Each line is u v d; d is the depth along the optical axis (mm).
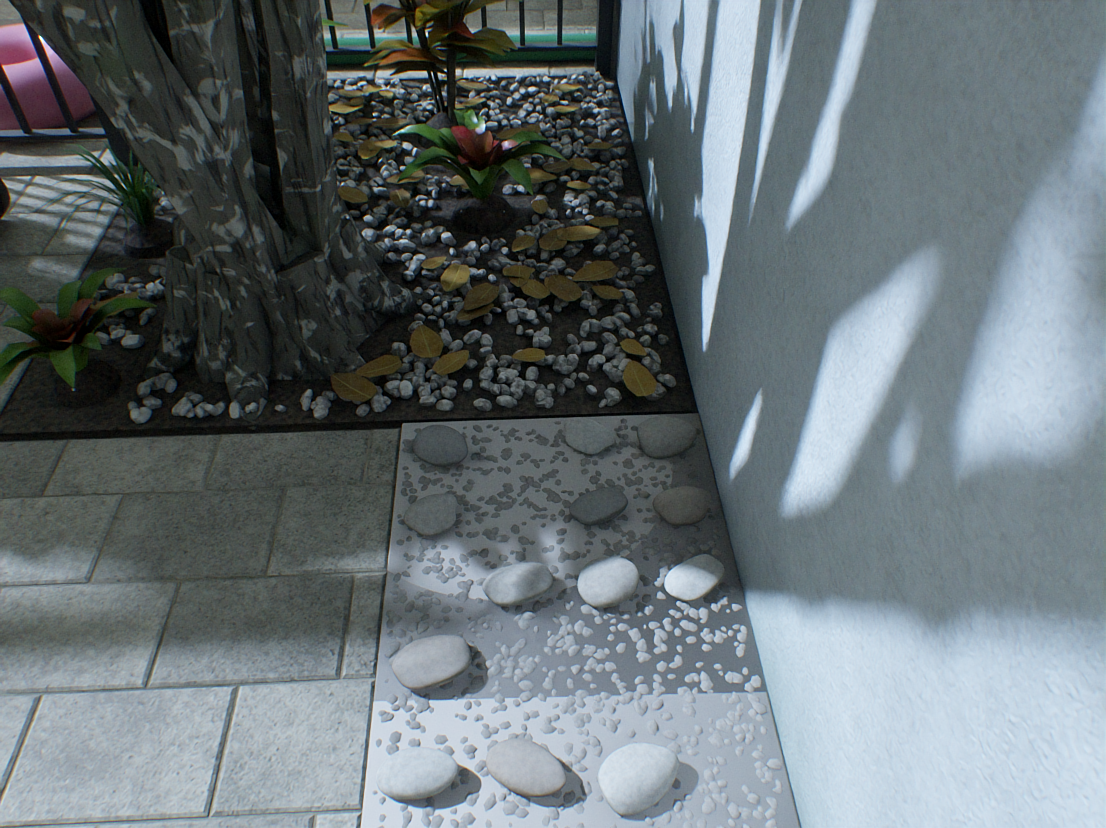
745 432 1049
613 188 1757
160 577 1107
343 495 1202
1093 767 420
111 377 1342
